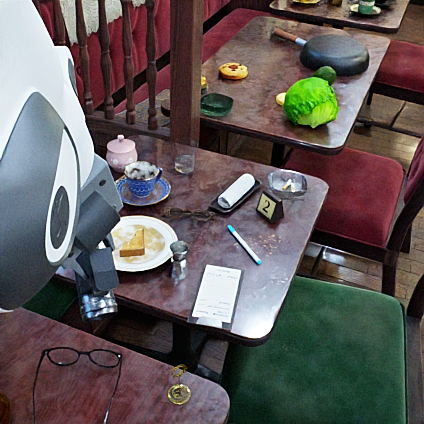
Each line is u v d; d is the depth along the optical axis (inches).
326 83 68.76
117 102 96.72
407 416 51.16
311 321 56.80
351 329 55.96
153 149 64.05
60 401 38.16
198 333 72.77
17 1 10.82
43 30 12.05
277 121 70.36
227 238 52.24
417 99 106.50
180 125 66.67
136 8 92.43
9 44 10.63
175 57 61.98
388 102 132.08
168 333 75.26
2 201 9.96
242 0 132.68
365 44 92.08
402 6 108.48
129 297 45.93
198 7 59.05
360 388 50.62
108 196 19.01
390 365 52.87
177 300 45.87
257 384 50.61
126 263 48.30
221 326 43.62
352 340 54.90
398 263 87.94
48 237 10.90
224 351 73.26
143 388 39.21
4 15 10.37
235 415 49.95
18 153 10.46
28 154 10.59
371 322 56.82
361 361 53.01
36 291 11.43
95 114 72.46
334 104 67.62
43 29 12.08
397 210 76.23
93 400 38.32
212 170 61.11
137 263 48.56
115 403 38.20
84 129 15.35
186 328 63.11
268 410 49.25
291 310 57.80
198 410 38.02
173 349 65.96
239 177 60.24
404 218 66.54
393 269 71.08
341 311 57.86
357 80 80.89
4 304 10.72
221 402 38.57
